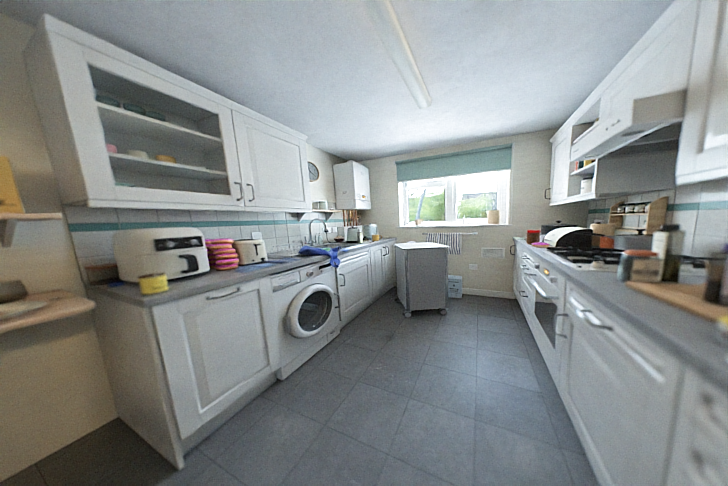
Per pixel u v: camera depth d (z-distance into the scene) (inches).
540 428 37.75
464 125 76.90
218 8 32.53
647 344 18.97
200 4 31.85
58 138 32.67
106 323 36.87
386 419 40.47
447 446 35.31
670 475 16.55
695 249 41.07
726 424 12.91
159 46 38.97
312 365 56.52
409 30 37.46
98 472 33.29
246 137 52.63
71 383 38.08
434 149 101.58
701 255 39.95
